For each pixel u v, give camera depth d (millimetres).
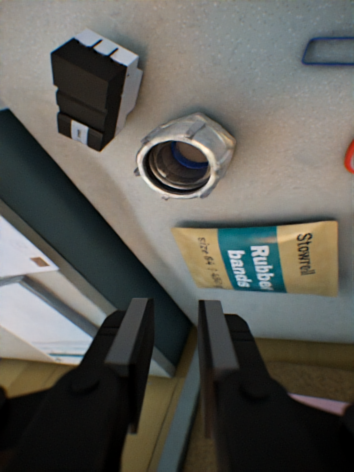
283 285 385
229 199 358
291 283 379
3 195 367
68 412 51
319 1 220
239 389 56
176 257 470
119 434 59
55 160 401
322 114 265
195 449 432
